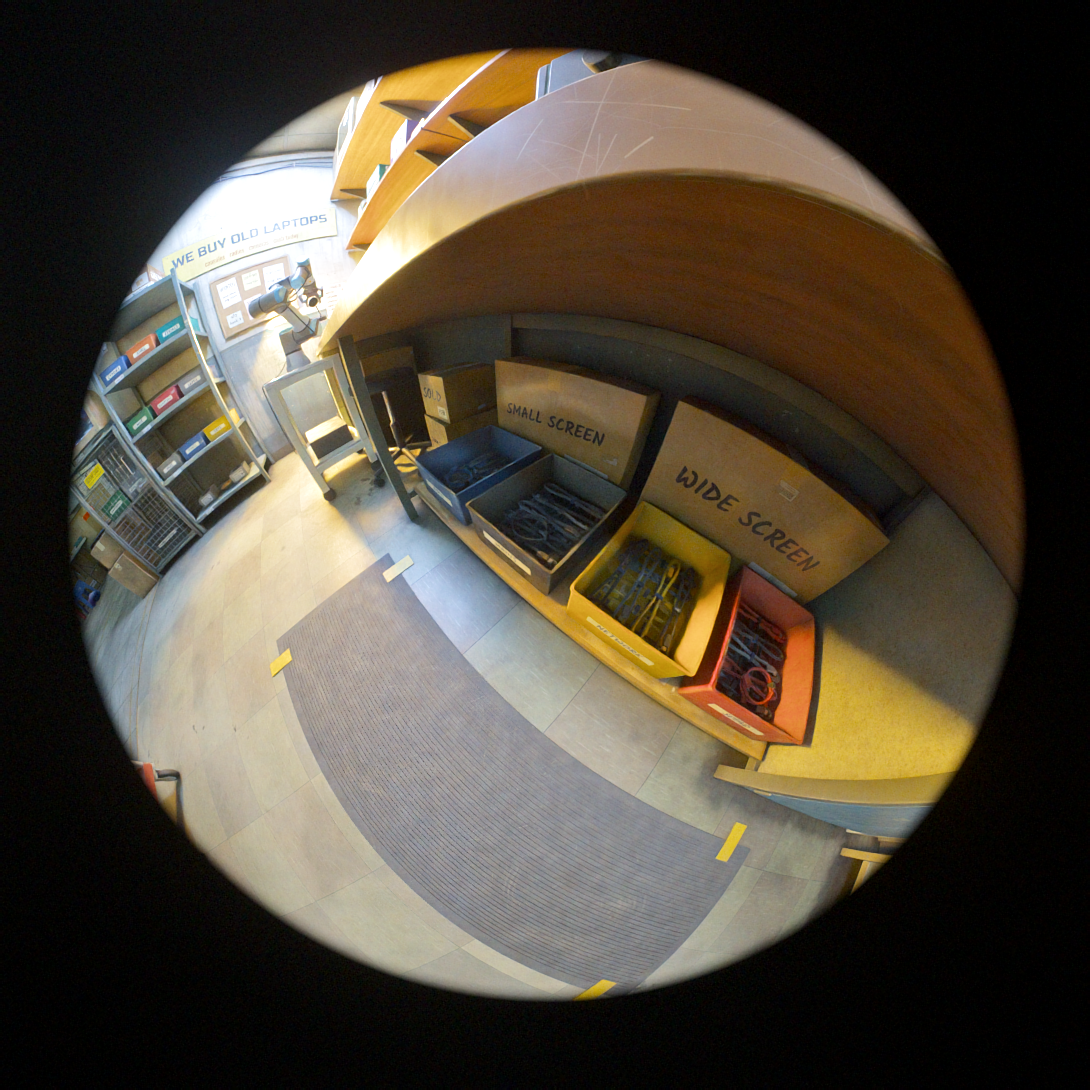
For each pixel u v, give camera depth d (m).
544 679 0.532
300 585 0.605
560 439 0.710
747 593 0.483
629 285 0.107
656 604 0.495
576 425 0.637
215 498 0.705
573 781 0.348
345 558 0.718
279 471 1.125
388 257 0.057
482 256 0.066
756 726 0.244
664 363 0.522
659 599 0.503
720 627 0.406
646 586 0.571
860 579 0.275
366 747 0.332
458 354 1.059
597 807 0.298
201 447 0.484
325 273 0.704
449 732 0.410
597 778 0.353
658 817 0.261
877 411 0.075
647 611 0.498
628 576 0.590
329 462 0.835
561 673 0.545
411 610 0.624
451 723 0.427
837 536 0.273
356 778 0.264
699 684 0.330
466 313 0.512
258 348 0.662
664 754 0.383
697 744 0.387
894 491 0.198
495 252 0.063
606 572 0.597
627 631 0.362
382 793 0.259
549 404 0.654
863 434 0.212
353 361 0.403
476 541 0.645
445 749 0.379
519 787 0.334
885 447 0.176
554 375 0.578
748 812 0.204
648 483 0.585
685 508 0.544
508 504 0.684
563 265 0.083
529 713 0.469
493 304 0.310
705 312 0.120
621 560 0.597
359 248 0.699
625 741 0.418
